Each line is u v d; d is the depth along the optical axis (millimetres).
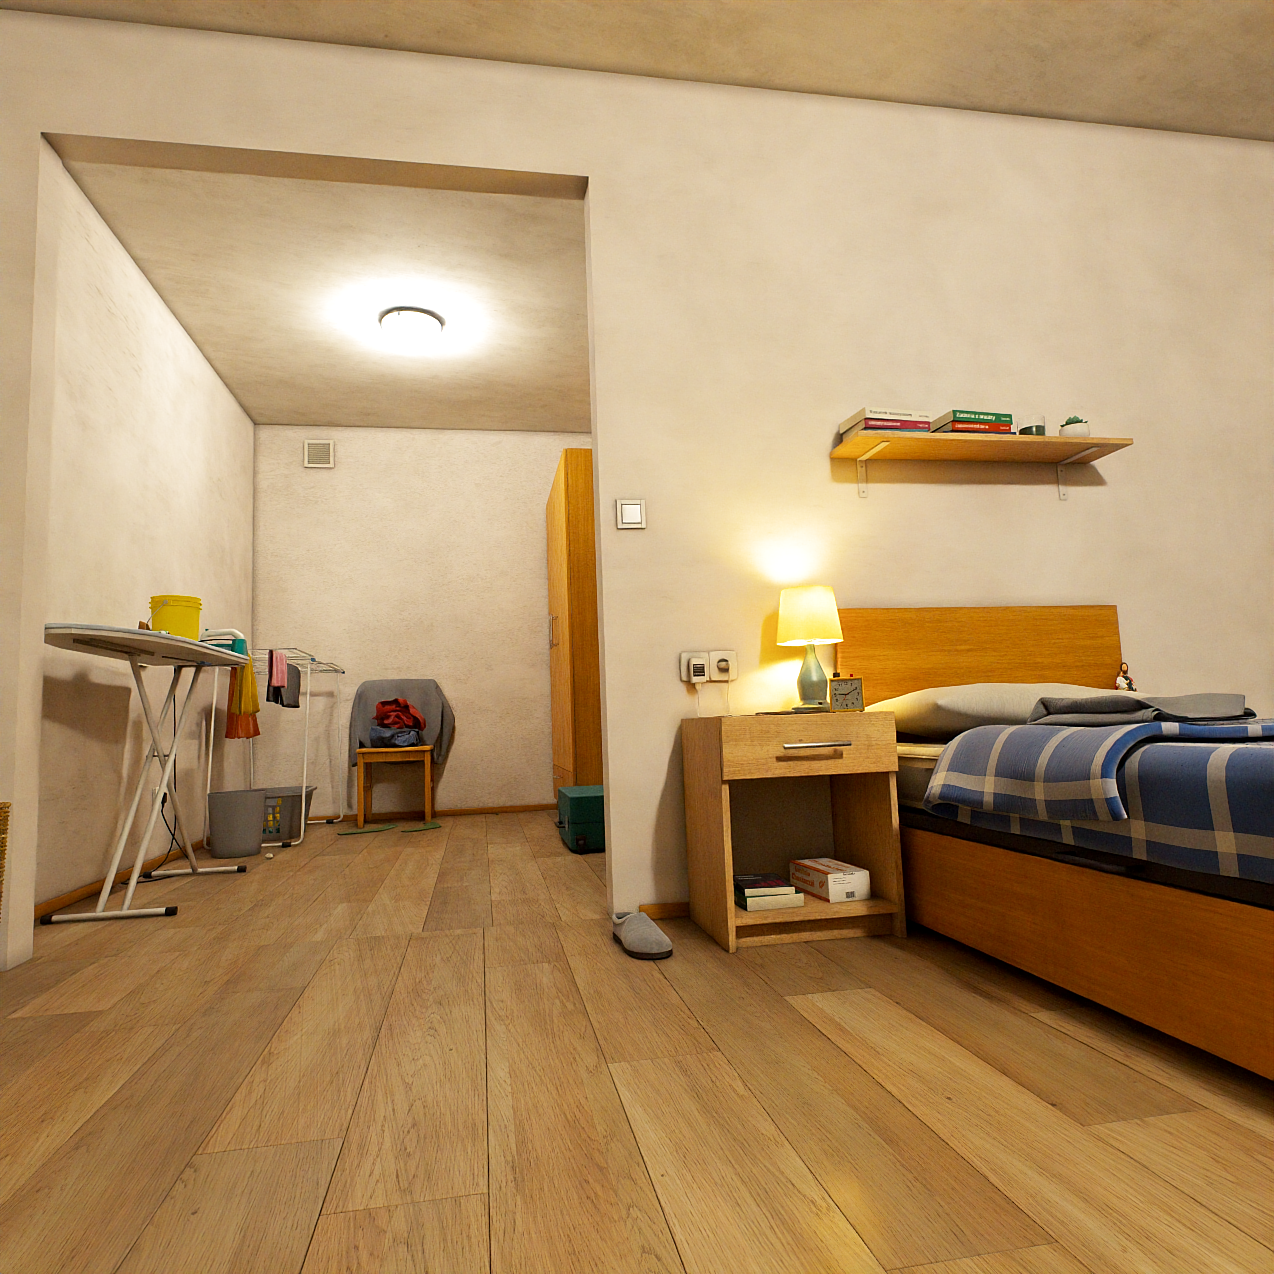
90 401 3106
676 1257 857
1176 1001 1290
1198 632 2757
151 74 2350
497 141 2512
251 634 5259
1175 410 2838
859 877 2121
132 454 3479
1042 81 2707
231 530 4868
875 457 2597
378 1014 1630
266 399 5024
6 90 2276
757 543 2517
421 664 5439
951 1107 1159
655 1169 1027
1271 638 2805
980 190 2797
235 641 3606
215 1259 882
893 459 2629
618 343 2509
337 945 2173
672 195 2594
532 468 5715
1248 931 1167
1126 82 2725
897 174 2746
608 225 2545
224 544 4728
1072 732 1498
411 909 2579
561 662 4782
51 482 2809
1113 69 2667
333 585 5396
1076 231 2847
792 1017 1529
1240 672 2768
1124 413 2800
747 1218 919
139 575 3529
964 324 2728
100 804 3129
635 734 2387
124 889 3118
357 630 5392
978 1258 837
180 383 4064
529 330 4275
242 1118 1207
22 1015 1704
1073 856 1457
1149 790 1303
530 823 4757
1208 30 2526
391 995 1747
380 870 3331
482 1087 1280
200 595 4302
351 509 5470
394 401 5128
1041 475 2717
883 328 2674
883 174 2737
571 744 4338
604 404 2480
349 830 4748
